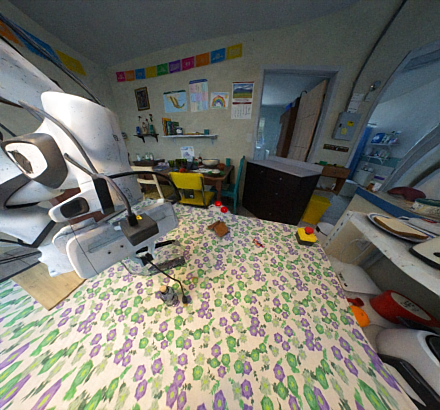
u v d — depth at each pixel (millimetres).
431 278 212
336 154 1462
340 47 931
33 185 233
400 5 808
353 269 574
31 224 260
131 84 1599
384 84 975
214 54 1207
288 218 1402
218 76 1346
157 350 225
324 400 171
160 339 243
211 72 1335
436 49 863
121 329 250
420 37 854
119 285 345
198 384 185
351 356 209
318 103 1342
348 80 1027
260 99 1376
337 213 2054
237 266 430
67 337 225
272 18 895
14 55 152
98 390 176
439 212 380
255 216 1923
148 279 373
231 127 1658
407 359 268
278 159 1740
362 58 932
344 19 864
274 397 172
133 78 1527
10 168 214
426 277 217
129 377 186
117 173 162
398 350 281
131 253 203
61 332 231
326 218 1903
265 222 668
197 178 1143
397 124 1873
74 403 170
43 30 1084
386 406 175
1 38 154
